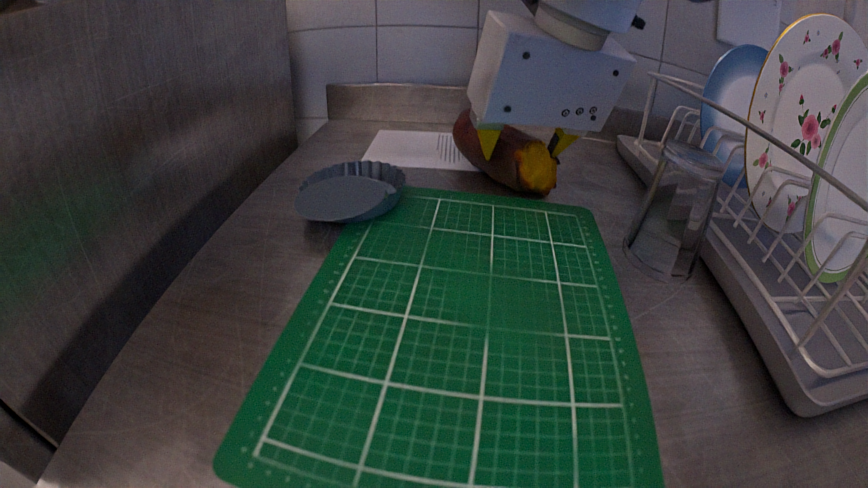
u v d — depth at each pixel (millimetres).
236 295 237
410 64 516
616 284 243
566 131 330
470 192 362
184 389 170
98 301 192
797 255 175
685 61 427
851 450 87
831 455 92
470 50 492
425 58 508
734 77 289
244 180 397
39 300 140
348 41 505
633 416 155
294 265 266
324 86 551
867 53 130
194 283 245
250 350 199
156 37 215
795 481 92
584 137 523
